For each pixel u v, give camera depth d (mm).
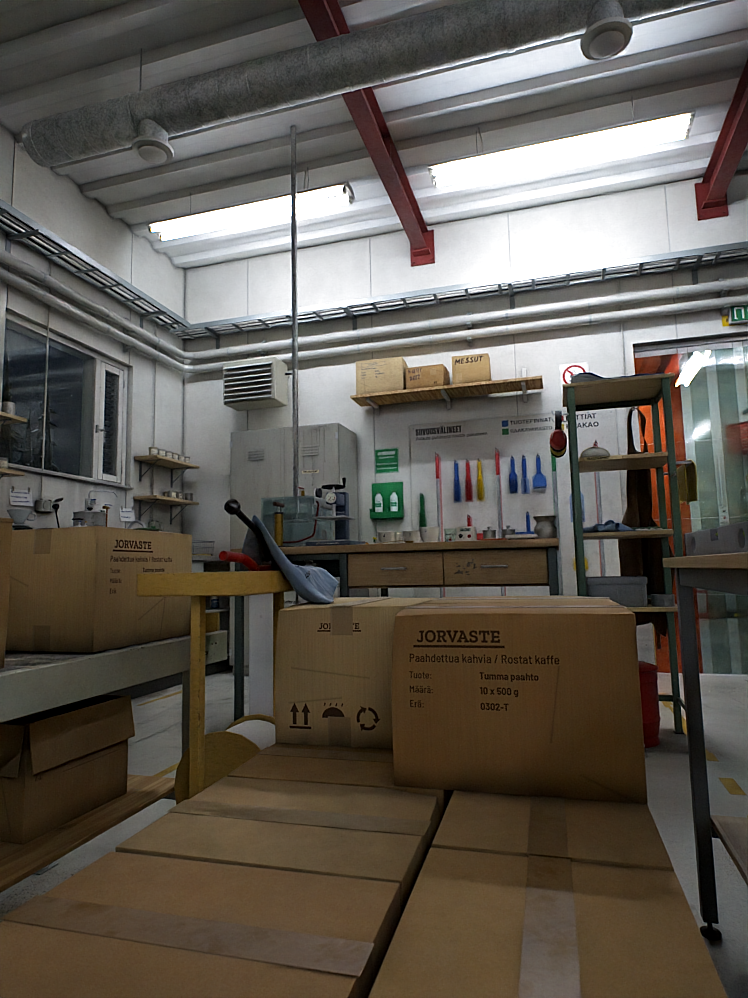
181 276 5718
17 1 2998
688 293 4423
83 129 3233
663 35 3326
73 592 1416
